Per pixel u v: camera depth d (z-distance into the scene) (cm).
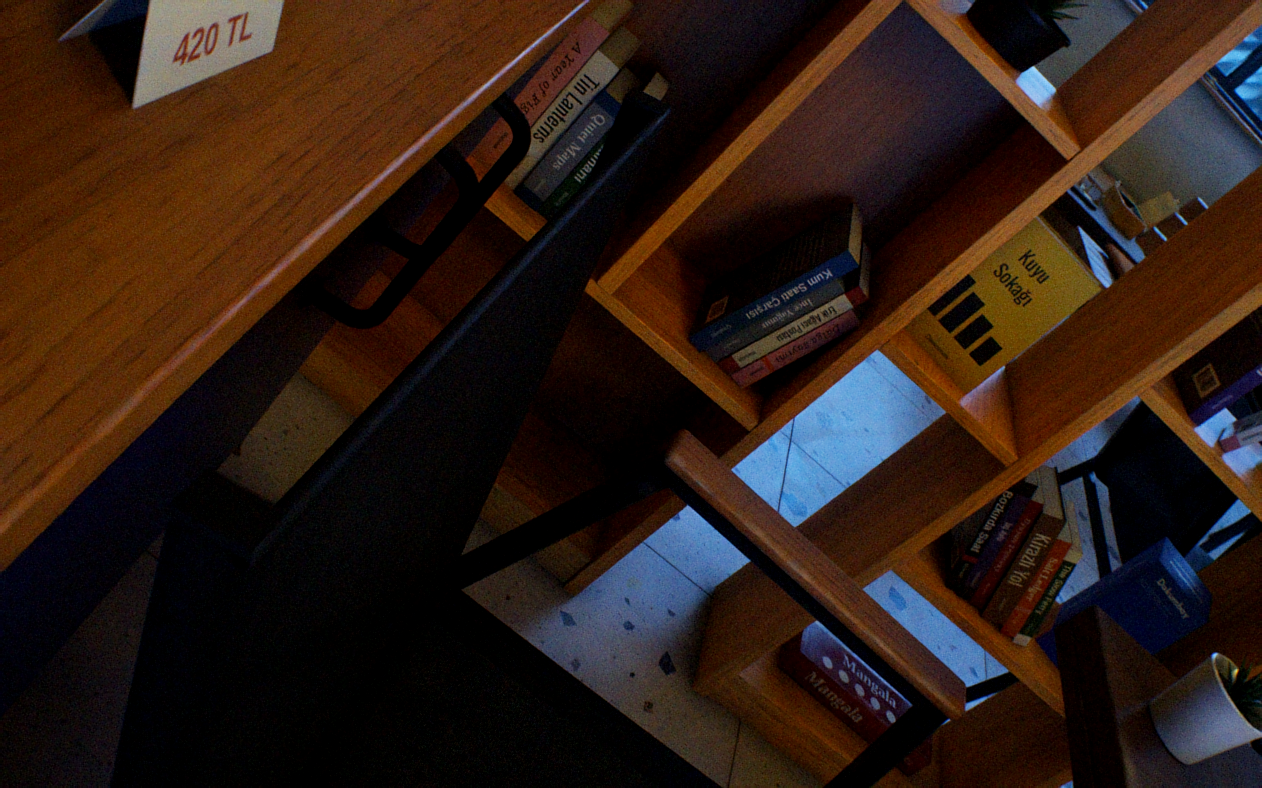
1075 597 167.1
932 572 154.4
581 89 132.6
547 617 160.1
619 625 168.8
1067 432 135.2
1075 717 85.0
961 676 224.9
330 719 72.3
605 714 92.5
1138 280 143.8
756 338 143.7
